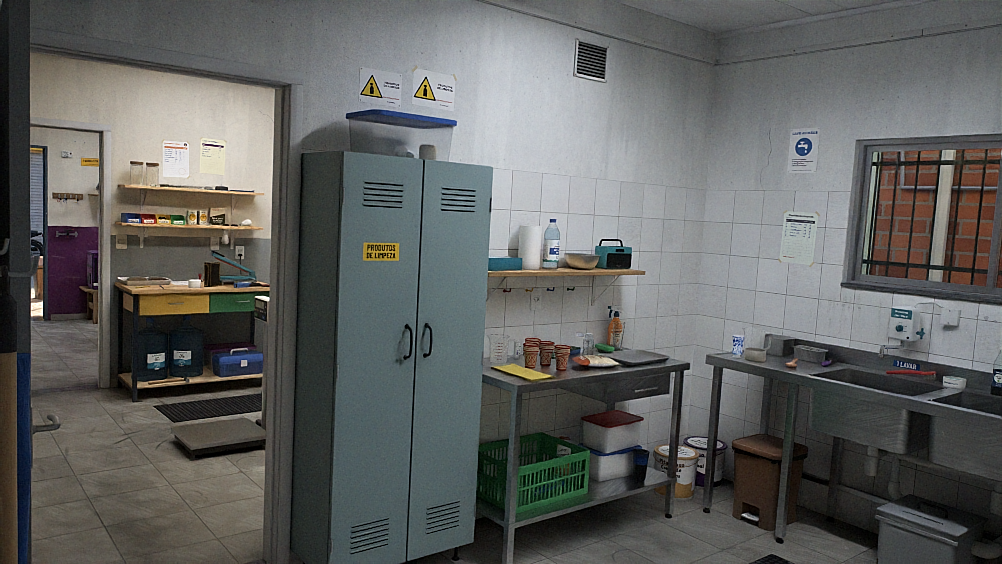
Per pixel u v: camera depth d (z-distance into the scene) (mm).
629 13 4217
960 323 3663
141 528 3582
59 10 2526
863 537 3942
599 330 4332
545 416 4135
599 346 4110
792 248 4351
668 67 4470
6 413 837
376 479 3052
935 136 3755
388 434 3065
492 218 3760
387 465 3078
